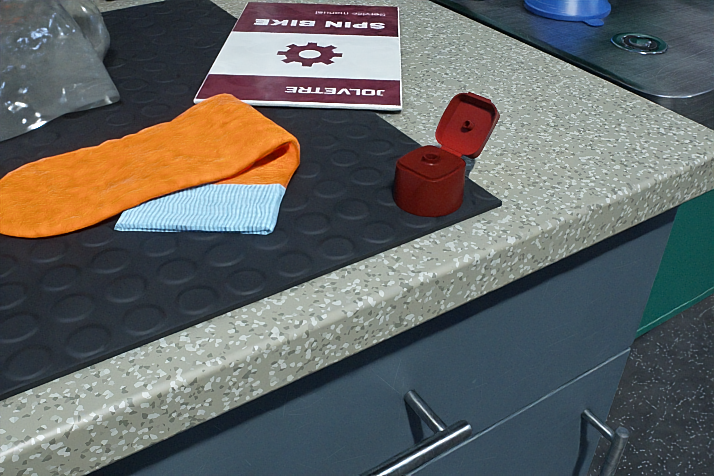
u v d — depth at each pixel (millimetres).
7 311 304
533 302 445
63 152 418
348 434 408
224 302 309
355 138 431
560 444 599
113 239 347
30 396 269
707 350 1534
